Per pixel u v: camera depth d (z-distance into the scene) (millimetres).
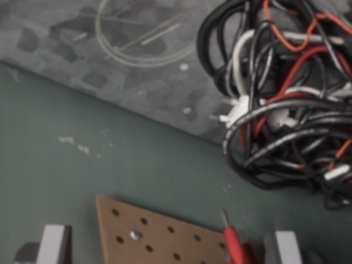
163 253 649
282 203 827
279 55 715
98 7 687
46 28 692
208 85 766
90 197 667
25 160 650
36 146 668
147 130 772
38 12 680
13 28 687
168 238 664
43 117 696
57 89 732
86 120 728
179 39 724
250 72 694
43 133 683
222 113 794
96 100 755
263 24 684
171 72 748
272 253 238
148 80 750
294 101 661
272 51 692
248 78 697
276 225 672
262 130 697
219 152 819
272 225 792
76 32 700
